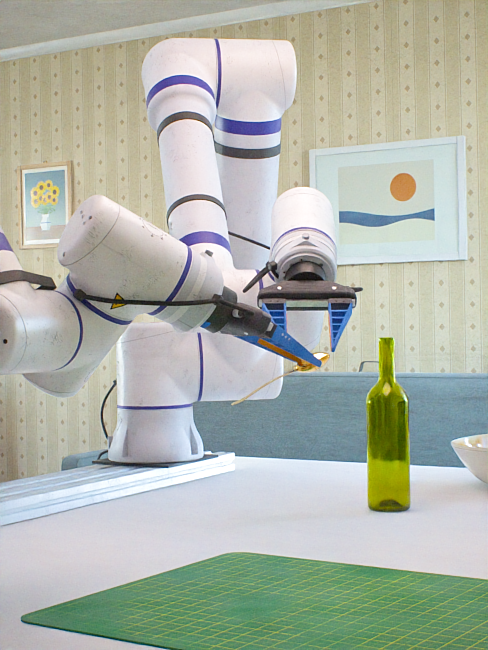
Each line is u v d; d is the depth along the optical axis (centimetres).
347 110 510.7
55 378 150.7
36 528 196.8
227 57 224.0
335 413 486.6
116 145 572.2
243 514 206.9
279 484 242.2
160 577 157.2
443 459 462.9
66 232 148.3
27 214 600.0
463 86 484.4
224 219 201.9
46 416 597.1
